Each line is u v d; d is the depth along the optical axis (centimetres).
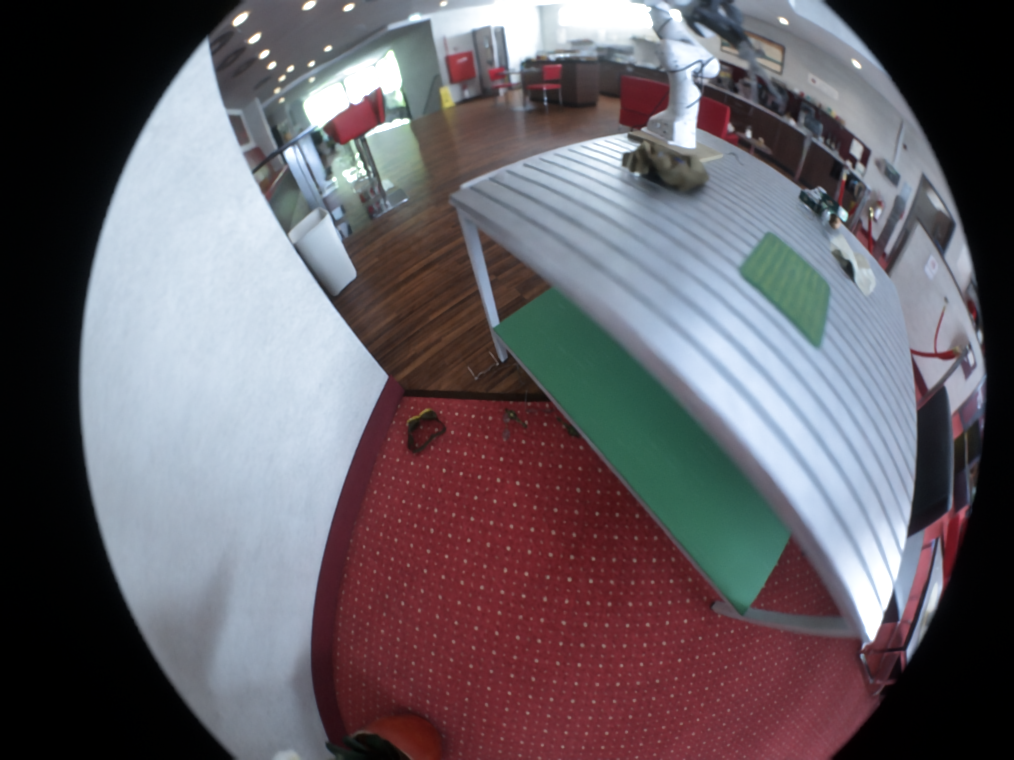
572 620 73.4
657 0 33.1
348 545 87.7
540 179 60.5
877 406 25.4
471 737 50.9
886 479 18.6
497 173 64.8
